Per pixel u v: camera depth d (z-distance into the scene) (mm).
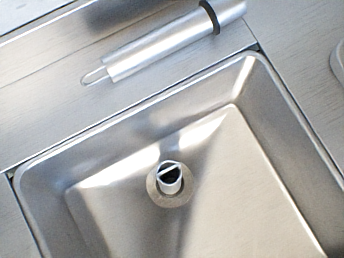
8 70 572
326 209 654
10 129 592
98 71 611
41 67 608
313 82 603
